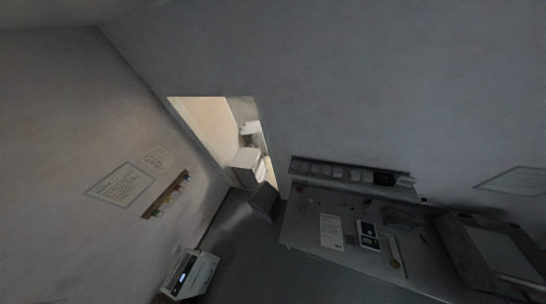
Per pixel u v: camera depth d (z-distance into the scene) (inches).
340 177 43.98
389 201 54.67
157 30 32.35
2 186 27.27
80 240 37.53
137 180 48.23
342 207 56.22
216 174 88.36
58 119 32.36
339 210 55.53
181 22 29.45
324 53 25.89
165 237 60.42
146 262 54.11
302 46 26.12
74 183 35.55
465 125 27.66
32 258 31.12
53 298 34.38
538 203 35.84
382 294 58.08
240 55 30.84
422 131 31.13
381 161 41.44
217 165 83.25
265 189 69.30
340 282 62.31
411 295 56.85
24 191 29.43
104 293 43.34
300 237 50.47
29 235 30.49
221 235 83.54
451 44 20.40
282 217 86.47
